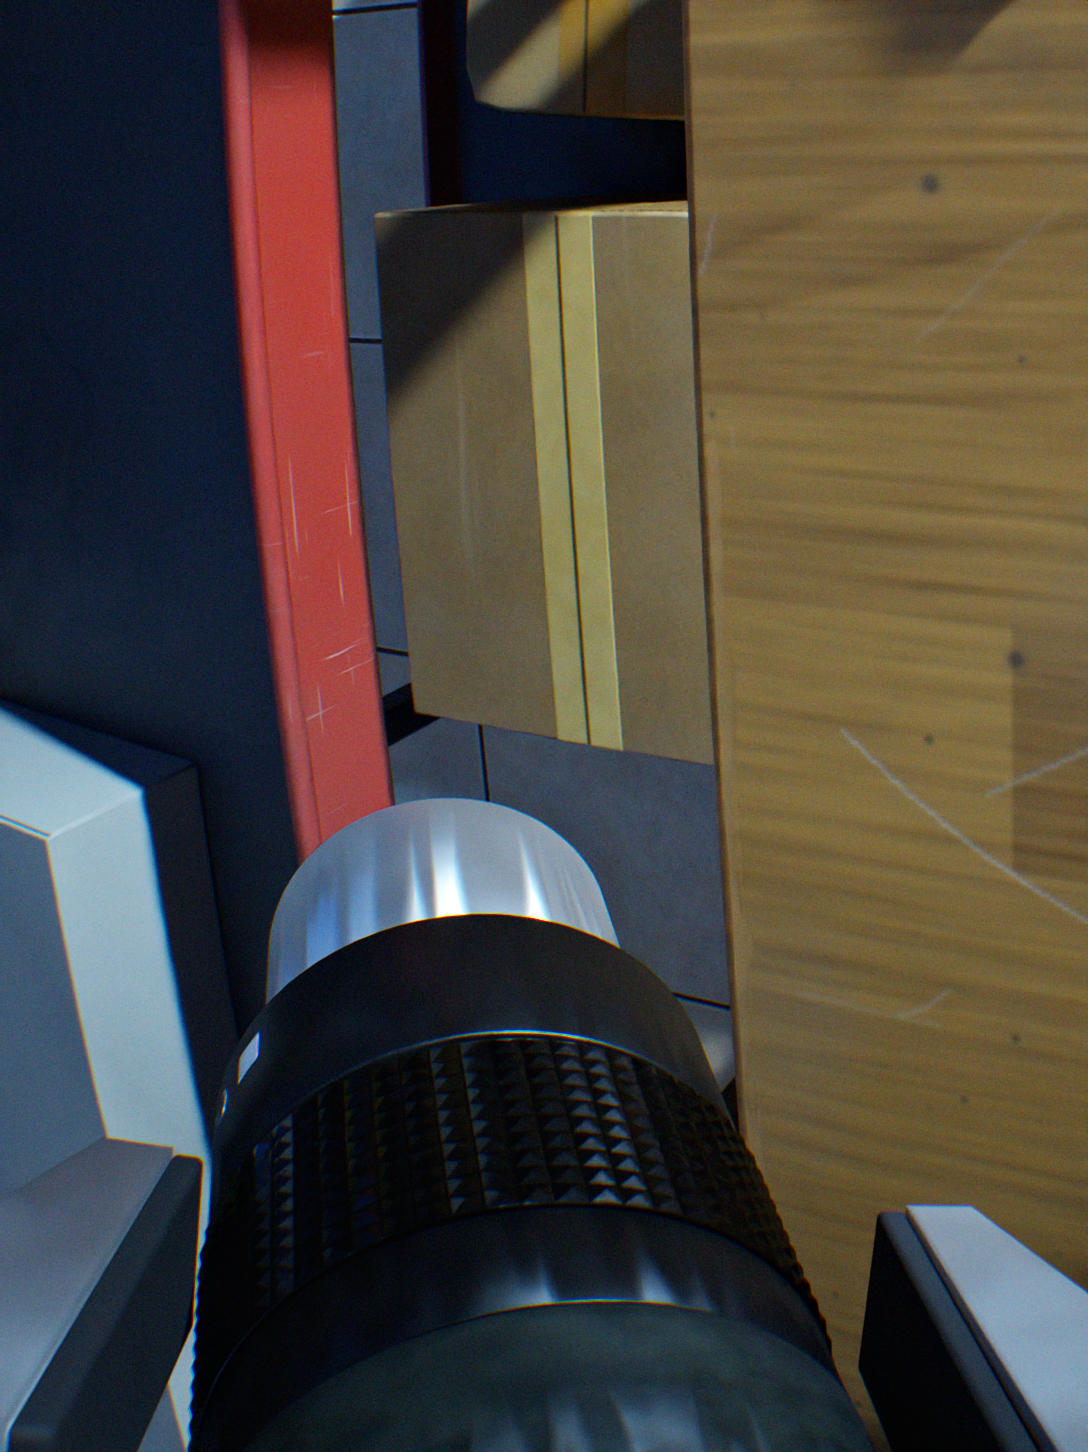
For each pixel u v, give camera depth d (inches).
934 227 9.81
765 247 10.27
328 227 12.42
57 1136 13.40
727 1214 3.24
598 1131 3.28
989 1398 2.74
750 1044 11.44
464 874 4.58
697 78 10.25
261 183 11.64
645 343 30.46
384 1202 2.95
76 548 14.45
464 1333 2.59
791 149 10.08
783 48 9.99
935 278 9.86
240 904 14.42
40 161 13.80
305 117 12.07
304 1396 2.51
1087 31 9.25
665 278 30.06
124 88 13.21
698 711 31.45
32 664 15.07
